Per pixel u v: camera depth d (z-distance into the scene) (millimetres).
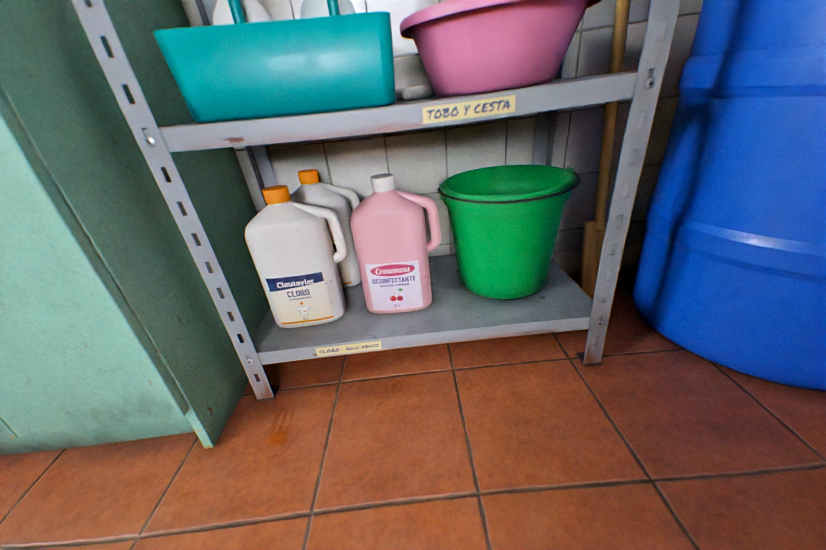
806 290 553
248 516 527
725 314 641
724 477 511
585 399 643
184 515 540
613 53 706
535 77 539
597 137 856
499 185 831
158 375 532
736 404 612
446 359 768
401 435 612
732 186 576
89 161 459
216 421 651
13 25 384
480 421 621
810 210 514
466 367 740
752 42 514
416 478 545
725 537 449
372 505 518
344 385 731
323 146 835
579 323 670
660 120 846
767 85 505
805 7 454
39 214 413
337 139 829
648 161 889
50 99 419
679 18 755
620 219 592
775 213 542
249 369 684
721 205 596
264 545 491
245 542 498
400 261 676
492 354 768
